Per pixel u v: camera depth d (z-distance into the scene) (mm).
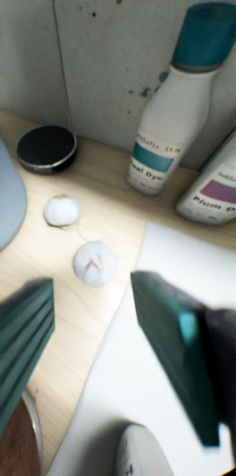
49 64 251
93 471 127
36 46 242
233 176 145
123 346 160
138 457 106
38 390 151
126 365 153
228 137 210
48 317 68
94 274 157
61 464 130
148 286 52
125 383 148
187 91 130
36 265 203
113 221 225
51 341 166
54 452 134
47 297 70
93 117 280
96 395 146
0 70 309
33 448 110
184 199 203
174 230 211
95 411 142
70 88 262
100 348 160
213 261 190
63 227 219
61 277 194
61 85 266
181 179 251
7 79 316
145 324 58
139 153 197
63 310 178
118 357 156
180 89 131
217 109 193
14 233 216
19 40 248
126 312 172
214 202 176
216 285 179
